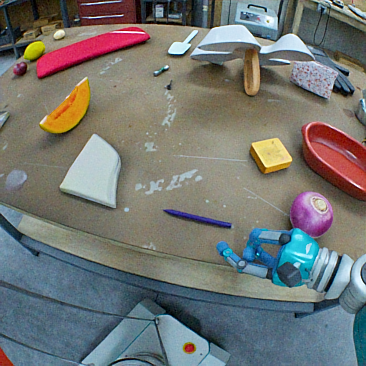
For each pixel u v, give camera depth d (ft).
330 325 3.111
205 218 1.372
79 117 1.821
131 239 1.325
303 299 2.827
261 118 1.897
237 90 2.104
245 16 5.901
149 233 1.348
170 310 3.420
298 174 1.590
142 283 3.038
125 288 3.595
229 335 3.182
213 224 1.384
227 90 2.097
